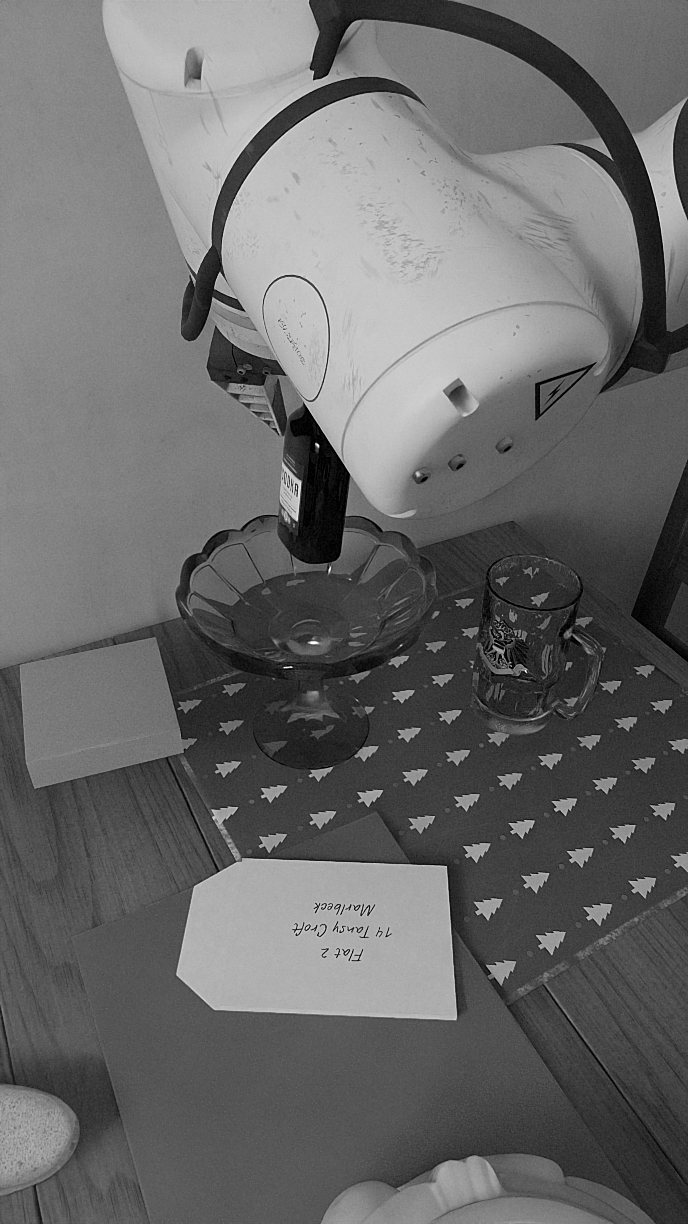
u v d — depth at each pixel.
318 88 0.289
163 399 0.785
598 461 1.111
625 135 0.252
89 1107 0.526
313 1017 0.567
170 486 0.840
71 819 0.699
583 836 0.689
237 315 0.411
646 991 0.587
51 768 0.651
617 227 0.300
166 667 0.846
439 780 0.734
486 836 0.688
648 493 1.197
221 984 0.583
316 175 0.281
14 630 0.850
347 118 0.284
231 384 0.550
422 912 0.622
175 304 0.741
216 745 0.764
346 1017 0.567
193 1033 0.558
